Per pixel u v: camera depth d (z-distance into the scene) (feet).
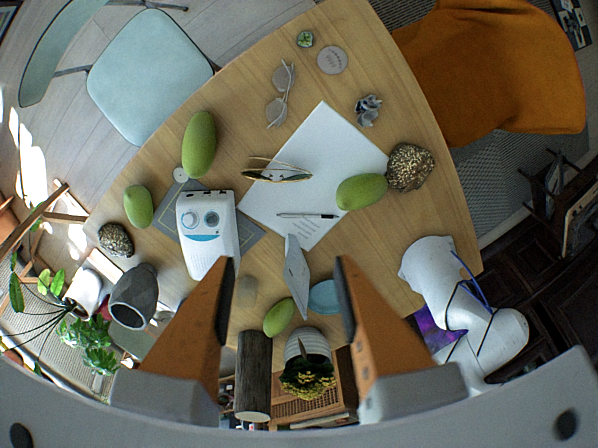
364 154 1.848
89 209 4.480
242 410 2.063
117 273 5.248
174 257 2.227
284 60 1.465
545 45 1.306
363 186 1.742
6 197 3.886
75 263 5.222
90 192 4.281
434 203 2.109
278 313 2.437
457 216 2.199
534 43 1.418
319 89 1.585
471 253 2.469
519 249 5.111
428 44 2.105
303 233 2.180
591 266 3.539
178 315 0.233
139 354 2.984
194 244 1.779
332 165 1.881
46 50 1.030
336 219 2.130
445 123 2.648
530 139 4.244
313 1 2.975
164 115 2.430
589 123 3.888
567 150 4.354
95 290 4.559
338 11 1.295
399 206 2.104
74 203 4.247
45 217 3.337
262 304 2.611
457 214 2.187
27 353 3.874
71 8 0.866
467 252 2.455
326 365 2.518
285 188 1.954
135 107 2.299
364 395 0.213
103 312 4.736
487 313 1.517
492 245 5.679
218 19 3.010
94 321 4.430
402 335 0.225
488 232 5.559
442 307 1.804
